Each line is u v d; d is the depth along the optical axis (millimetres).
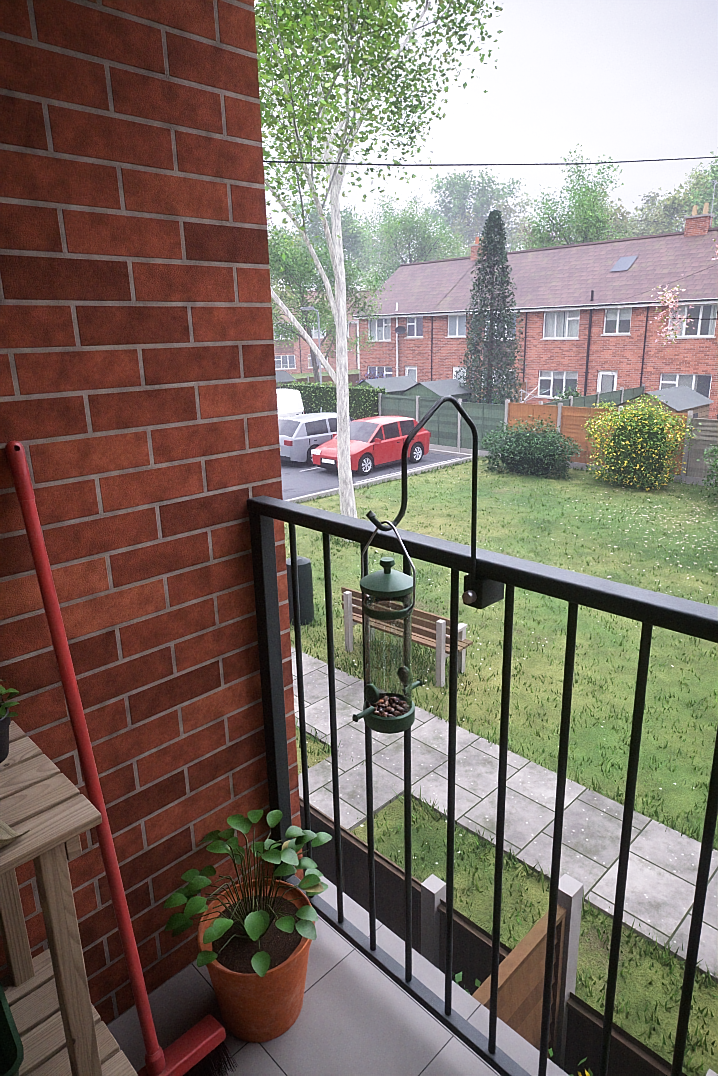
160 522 1364
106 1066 1129
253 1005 1410
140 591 1362
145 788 1459
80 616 1284
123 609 1343
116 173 1181
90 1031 1041
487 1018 1499
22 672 1228
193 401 1365
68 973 995
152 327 1277
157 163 1227
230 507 1475
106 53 1135
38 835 930
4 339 1107
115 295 1218
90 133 1140
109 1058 1151
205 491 1424
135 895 1493
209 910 1530
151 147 1214
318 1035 1473
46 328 1148
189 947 1631
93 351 1209
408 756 1314
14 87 1053
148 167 1217
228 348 1398
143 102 1191
